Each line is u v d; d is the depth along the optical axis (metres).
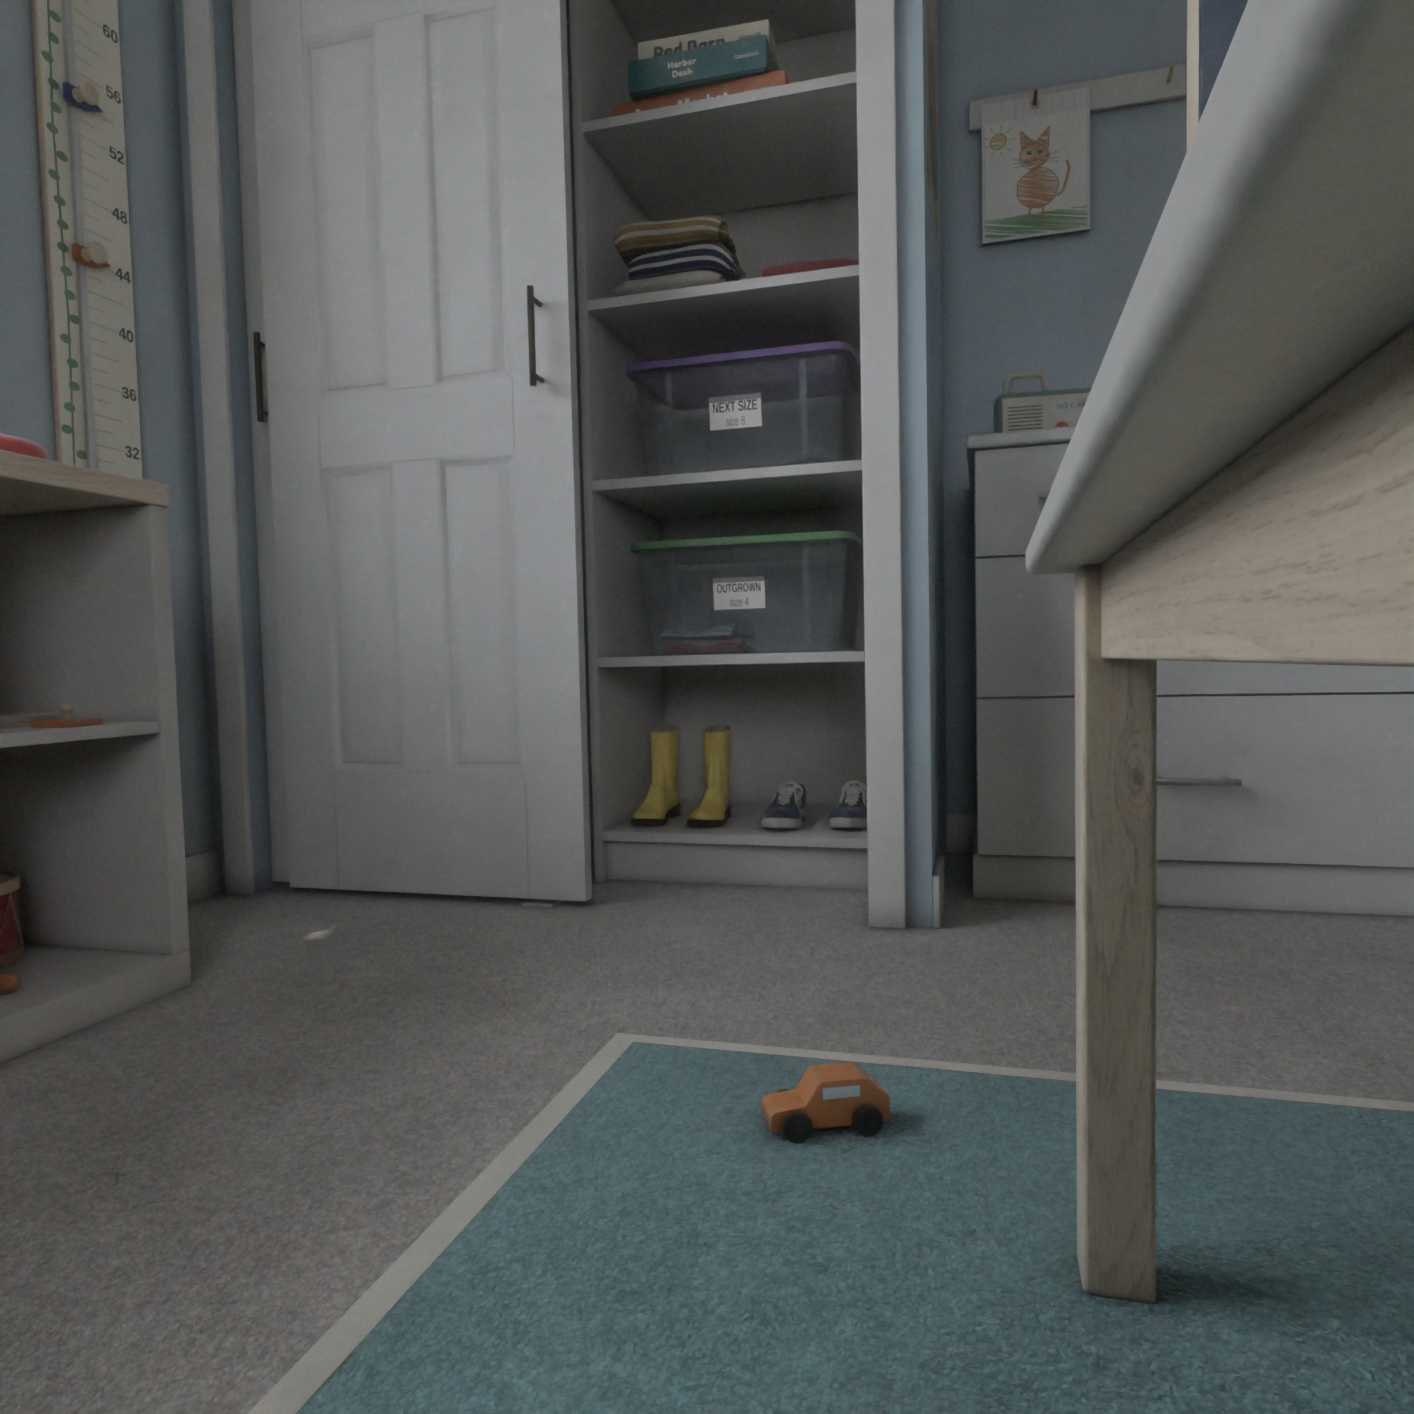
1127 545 0.505
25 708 1.365
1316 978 1.271
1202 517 0.331
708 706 2.289
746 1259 0.694
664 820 1.988
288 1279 0.691
